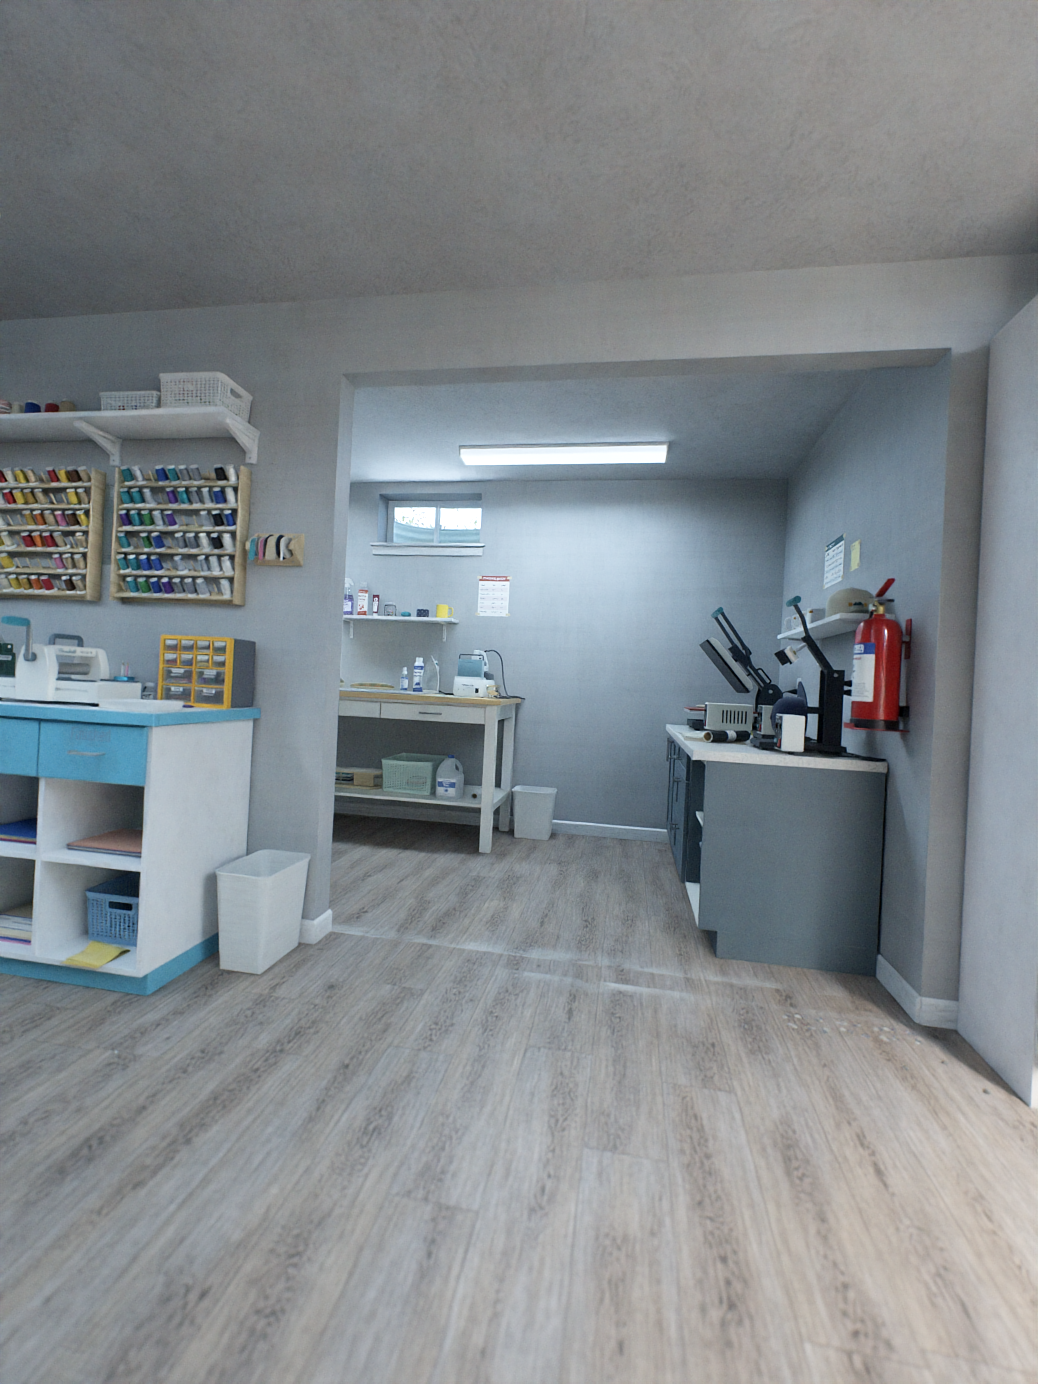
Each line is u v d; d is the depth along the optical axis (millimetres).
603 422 3352
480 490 4441
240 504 2365
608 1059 1710
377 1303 1013
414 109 1562
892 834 2249
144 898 1890
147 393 2304
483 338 2262
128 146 1717
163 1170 1259
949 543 1984
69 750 1891
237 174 1795
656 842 4173
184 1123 1392
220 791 2220
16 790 2272
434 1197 1226
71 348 2573
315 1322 979
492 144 1653
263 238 2055
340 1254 1096
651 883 3284
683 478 4171
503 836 4130
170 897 1998
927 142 1583
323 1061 1639
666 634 4202
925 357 2054
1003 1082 1694
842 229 1891
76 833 2081
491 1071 1632
